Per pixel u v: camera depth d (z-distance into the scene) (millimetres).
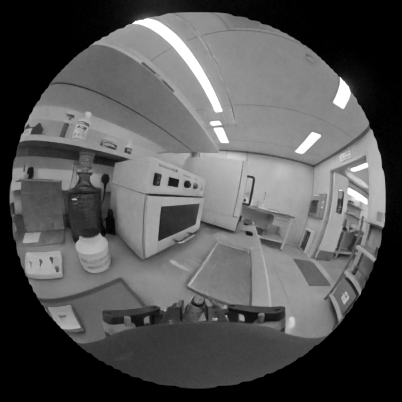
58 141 85
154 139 825
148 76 185
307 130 886
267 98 771
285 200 2230
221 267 226
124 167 232
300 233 1965
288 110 776
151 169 181
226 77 660
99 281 94
